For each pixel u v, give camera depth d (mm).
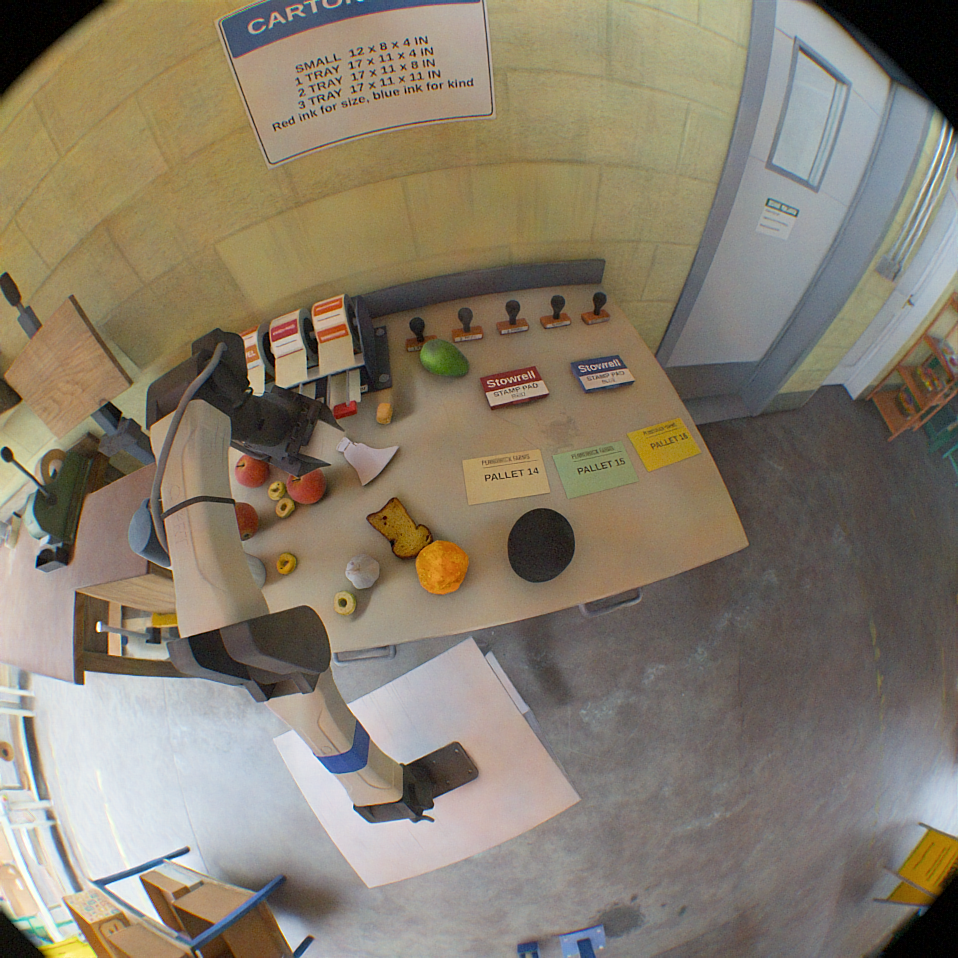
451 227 597
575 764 1071
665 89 275
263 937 514
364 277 669
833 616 1098
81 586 499
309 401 420
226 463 262
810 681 1007
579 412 599
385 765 330
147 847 814
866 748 724
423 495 562
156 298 512
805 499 1359
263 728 1195
